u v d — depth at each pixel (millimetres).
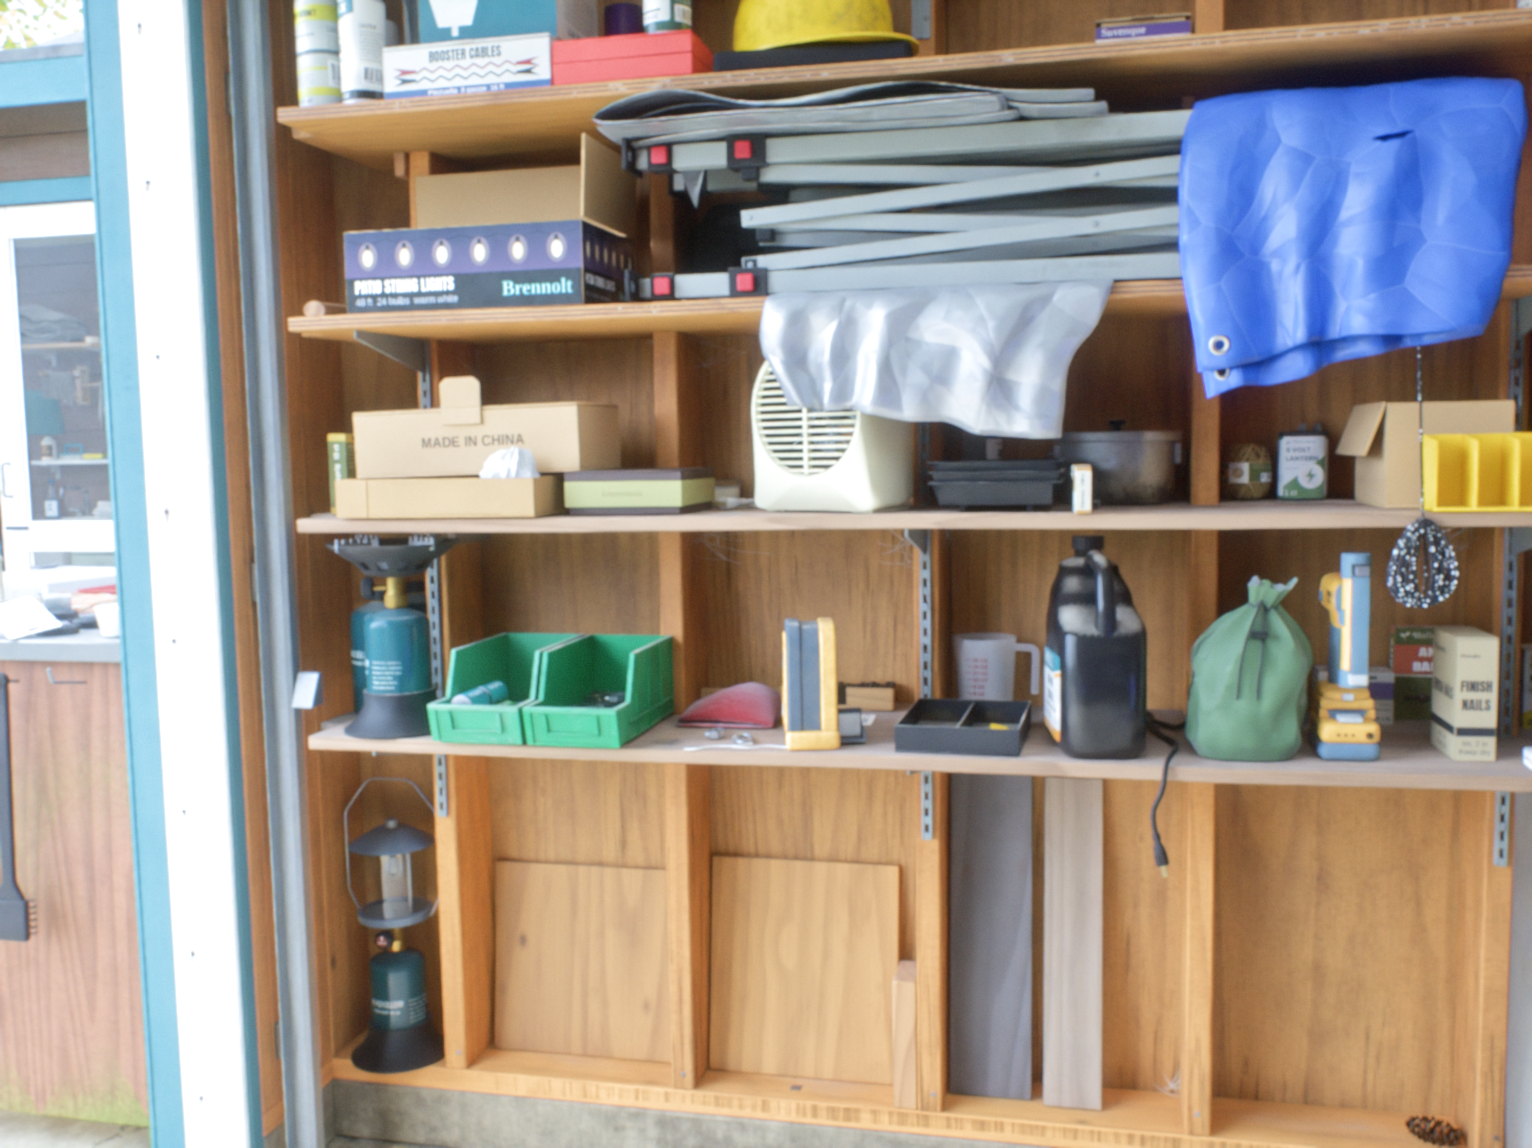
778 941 2323
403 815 2494
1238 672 1799
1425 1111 2142
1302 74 1837
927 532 2081
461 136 2115
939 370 1793
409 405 2416
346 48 1973
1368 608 1738
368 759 2499
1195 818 2042
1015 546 2203
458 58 1947
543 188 2156
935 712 2094
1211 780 1790
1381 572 2083
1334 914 2145
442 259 1964
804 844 2329
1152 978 2218
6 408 4584
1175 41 1716
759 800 2339
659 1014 2372
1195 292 1702
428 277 1971
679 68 1872
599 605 2371
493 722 1985
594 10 2084
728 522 1903
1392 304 1643
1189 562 2040
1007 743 1862
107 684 2286
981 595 2222
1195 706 1854
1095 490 1996
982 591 2221
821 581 2280
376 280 1990
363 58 1972
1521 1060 2025
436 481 1986
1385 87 1687
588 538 2364
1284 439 2031
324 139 2117
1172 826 2189
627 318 1922
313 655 2350
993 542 2210
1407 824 2109
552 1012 2416
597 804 2407
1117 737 1827
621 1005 2388
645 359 2312
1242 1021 2192
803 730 1930
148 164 2049
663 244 2143
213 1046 2168
